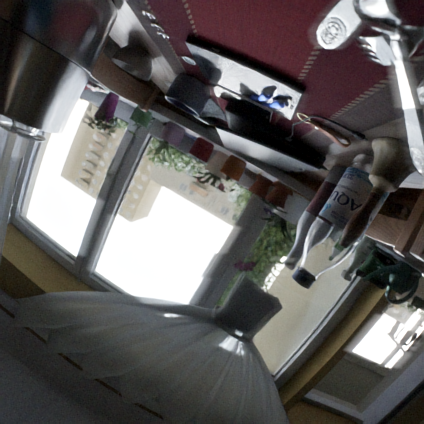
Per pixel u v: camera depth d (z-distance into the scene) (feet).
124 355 4.057
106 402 3.639
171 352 4.599
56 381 3.465
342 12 0.366
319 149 1.566
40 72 0.768
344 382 8.028
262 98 1.062
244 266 4.304
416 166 0.534
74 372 3.815
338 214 1.122
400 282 2.963
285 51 0.698
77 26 0.771
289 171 2.520
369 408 4.949
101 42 0.923
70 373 3.748
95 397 3.610
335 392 7.189
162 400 3.545
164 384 4.066
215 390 3.264
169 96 1.486
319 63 0.659
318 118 1.080
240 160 3.040
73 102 0.993
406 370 4.683
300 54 0.669
